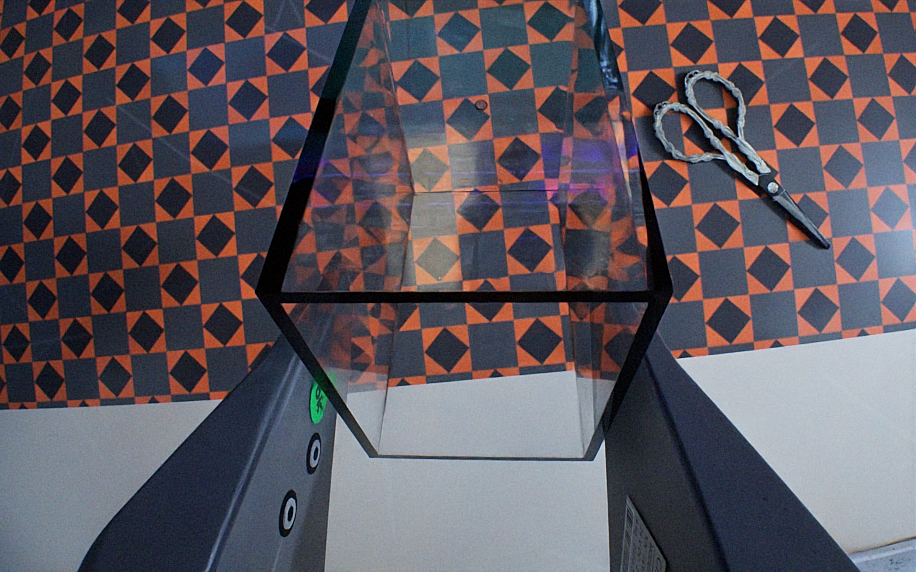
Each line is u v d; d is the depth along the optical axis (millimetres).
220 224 313
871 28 287
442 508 300
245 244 311
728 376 291
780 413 288
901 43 286
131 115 319
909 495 280
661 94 296
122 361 316
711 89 294
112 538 67
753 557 67
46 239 322
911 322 282
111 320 317
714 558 68
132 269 317
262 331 309
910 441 281
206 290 312
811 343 287
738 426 289
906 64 285
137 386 315
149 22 320
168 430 314
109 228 318
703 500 74
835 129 288
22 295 323
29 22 328
